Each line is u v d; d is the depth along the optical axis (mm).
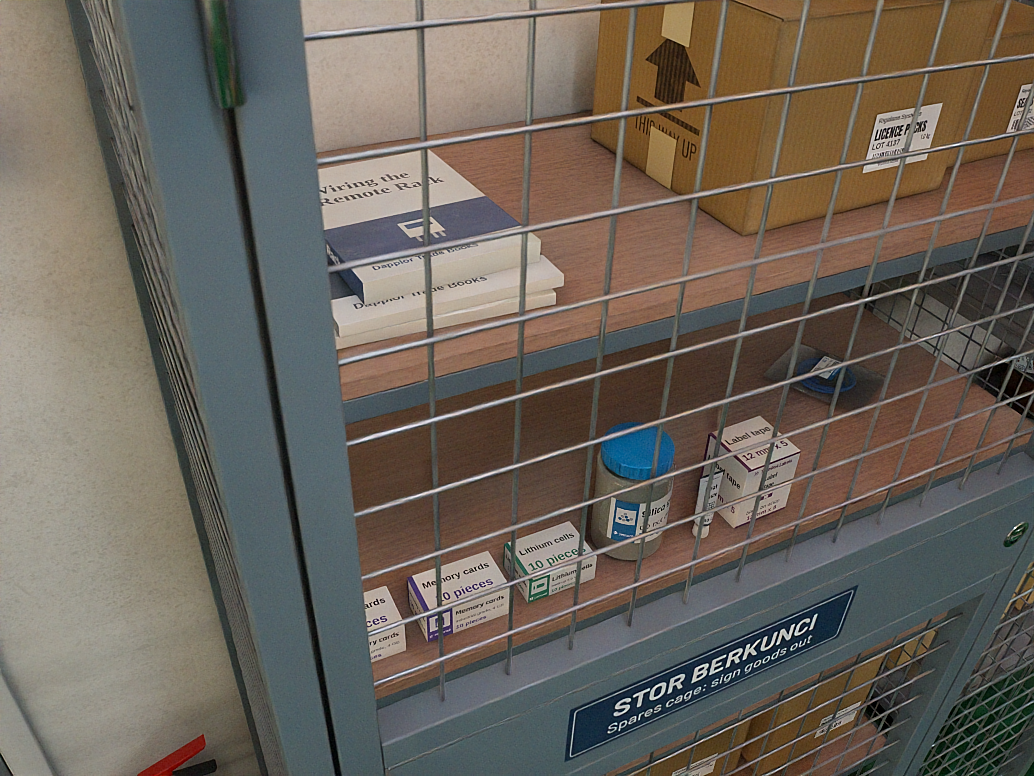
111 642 1382
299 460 451
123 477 1231
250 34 331
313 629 543
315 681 551
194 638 1456
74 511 1225
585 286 851
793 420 1349
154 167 342
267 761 1481
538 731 705
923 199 1035
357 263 419
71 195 1000
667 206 997
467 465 1249
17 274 1020
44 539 1228
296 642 524
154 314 1053
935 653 1074
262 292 393
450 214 862
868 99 921
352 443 476
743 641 777
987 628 1049
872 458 1283
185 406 917
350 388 726
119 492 1241
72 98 947
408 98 1118
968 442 1318
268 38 335
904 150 552
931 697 1098
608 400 1376
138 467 1233
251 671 1084
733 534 1156
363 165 950
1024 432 834
